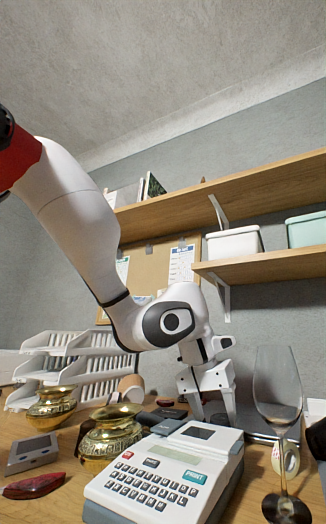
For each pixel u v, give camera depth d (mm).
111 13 885
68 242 309
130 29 931
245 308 849
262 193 802
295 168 684
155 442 356
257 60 1034
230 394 419
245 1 854
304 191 791
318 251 553
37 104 1228
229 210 907
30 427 550
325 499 273
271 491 318
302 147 965
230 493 296
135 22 910
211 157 1166
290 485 332
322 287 764
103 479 280
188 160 1230
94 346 751
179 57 1023
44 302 1358
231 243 679
